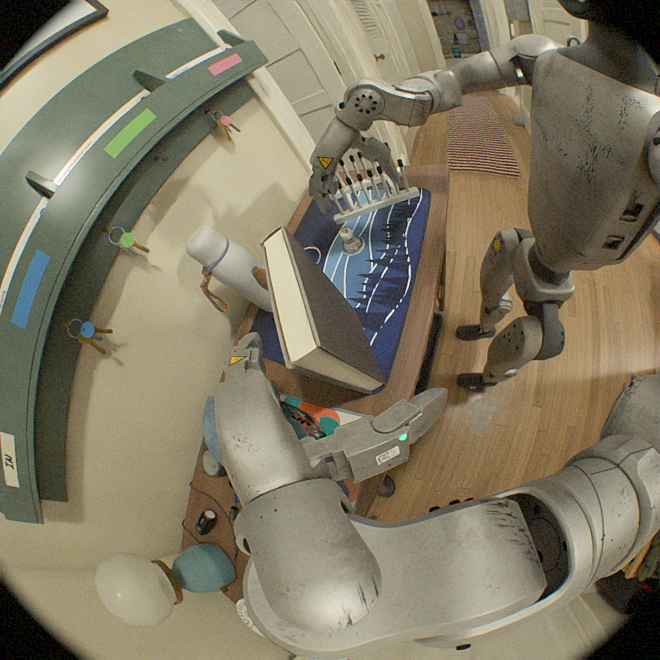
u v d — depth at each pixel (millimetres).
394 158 1267
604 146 57
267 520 58
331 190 375
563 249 189
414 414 116
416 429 119
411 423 116
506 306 643
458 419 910
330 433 345
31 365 124
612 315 639
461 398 938
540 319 331
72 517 154
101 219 222
